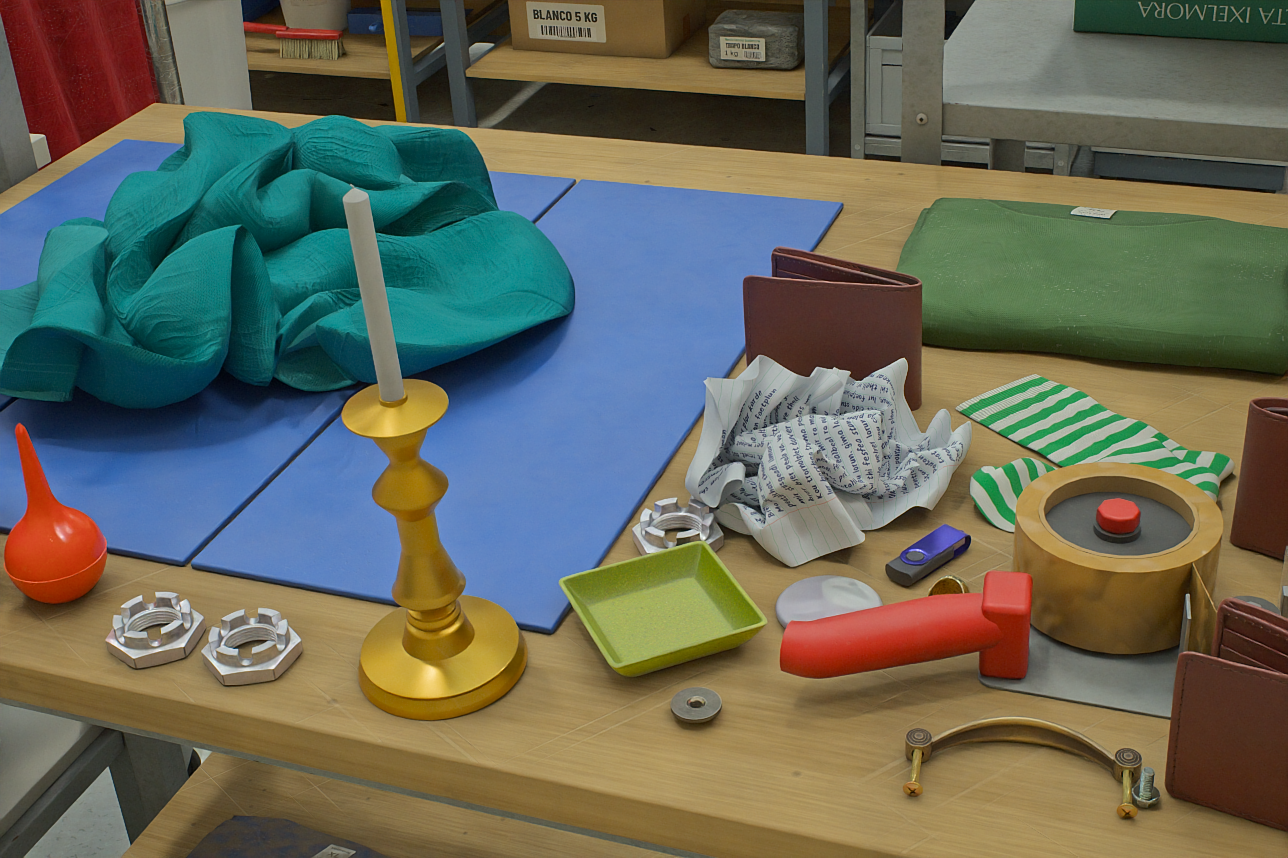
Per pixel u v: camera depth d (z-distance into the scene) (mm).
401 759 865
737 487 996
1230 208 1361
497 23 4369
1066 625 887
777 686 886
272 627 936
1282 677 734
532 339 1224
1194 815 789
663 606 941
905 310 1083
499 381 1173
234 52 3566
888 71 3647
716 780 828
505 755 852
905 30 1450
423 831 1763
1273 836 774
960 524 1003
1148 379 1135
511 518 1026
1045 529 894
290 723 883
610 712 876
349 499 1055
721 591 939
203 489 1075
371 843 1752
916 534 997
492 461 1084
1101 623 876
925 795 811
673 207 1412
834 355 1113
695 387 1151
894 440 1040
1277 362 1115
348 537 1019
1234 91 1456
